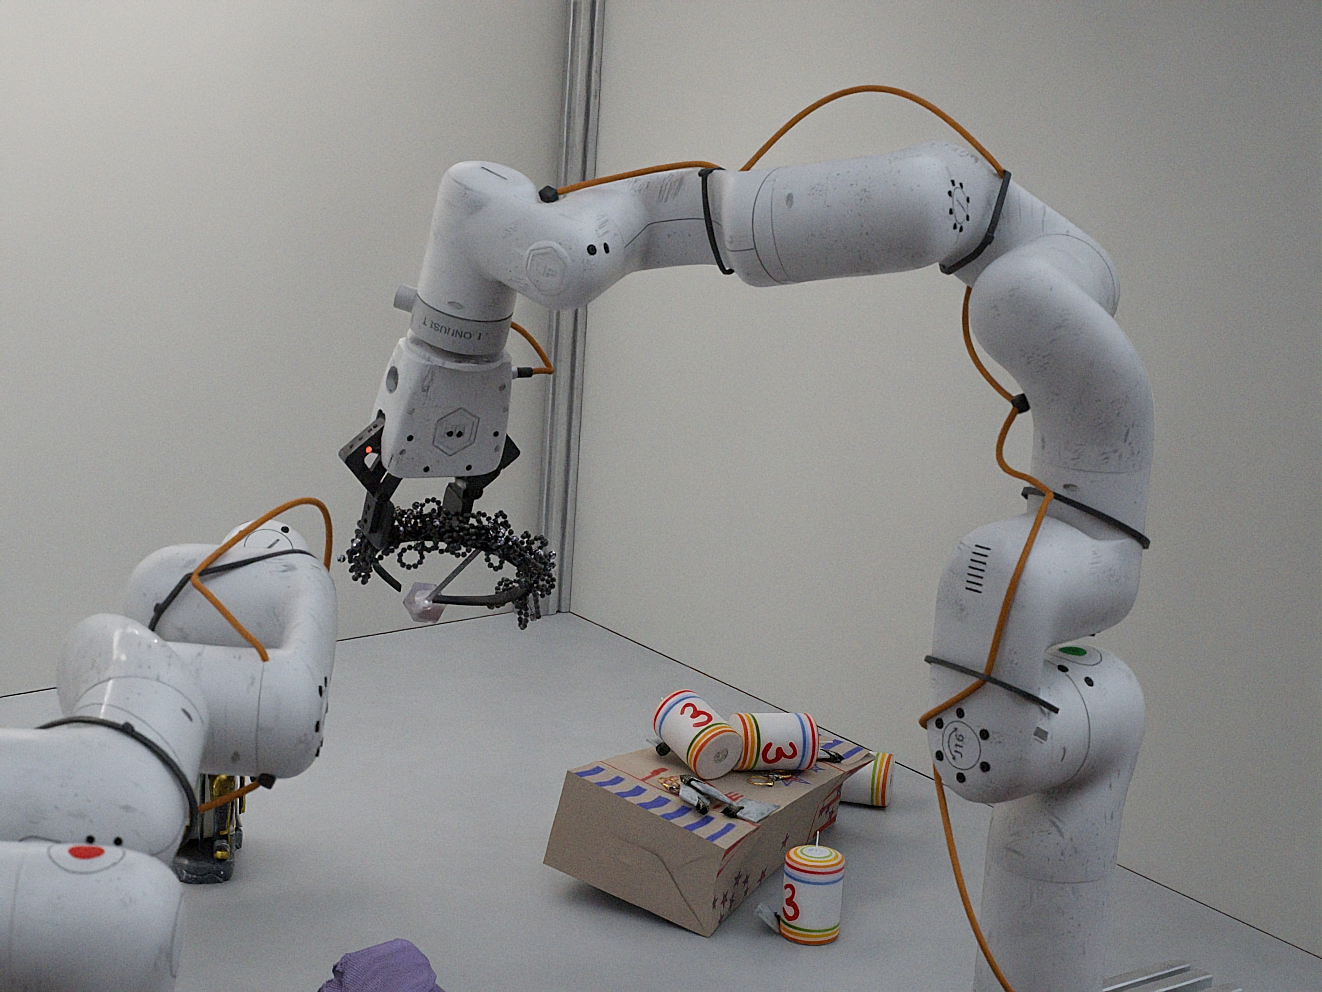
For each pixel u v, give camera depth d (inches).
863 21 116.24
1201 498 105.55
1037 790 85.82
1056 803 87.77
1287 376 101.93
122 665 75.39
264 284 123.13
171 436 122.21
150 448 121.75
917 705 118.27
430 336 91.66
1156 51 104.83
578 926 102.33
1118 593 85.45
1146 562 107.93
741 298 123.82
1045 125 109.36
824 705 122.64
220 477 124.10
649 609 131.03
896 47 114.98
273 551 83.57
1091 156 107.78
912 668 118.25
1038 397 84.48
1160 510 107.12
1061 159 108.94
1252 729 104.92
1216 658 105.85
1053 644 84.79
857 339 118.58
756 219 86.63
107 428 120.33
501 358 92.96
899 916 104.86
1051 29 108.59
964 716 84.72
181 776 72.71
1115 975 101.21
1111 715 86.61
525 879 105.93
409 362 91.92
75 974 67.63
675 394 127.92
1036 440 85.73
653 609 130.81
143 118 117.95
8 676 120.33
